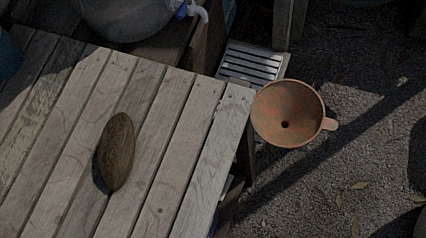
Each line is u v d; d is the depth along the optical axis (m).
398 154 1.604
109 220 0.734
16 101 0.854
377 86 1.723
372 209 1.538
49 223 0.745
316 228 1.537
